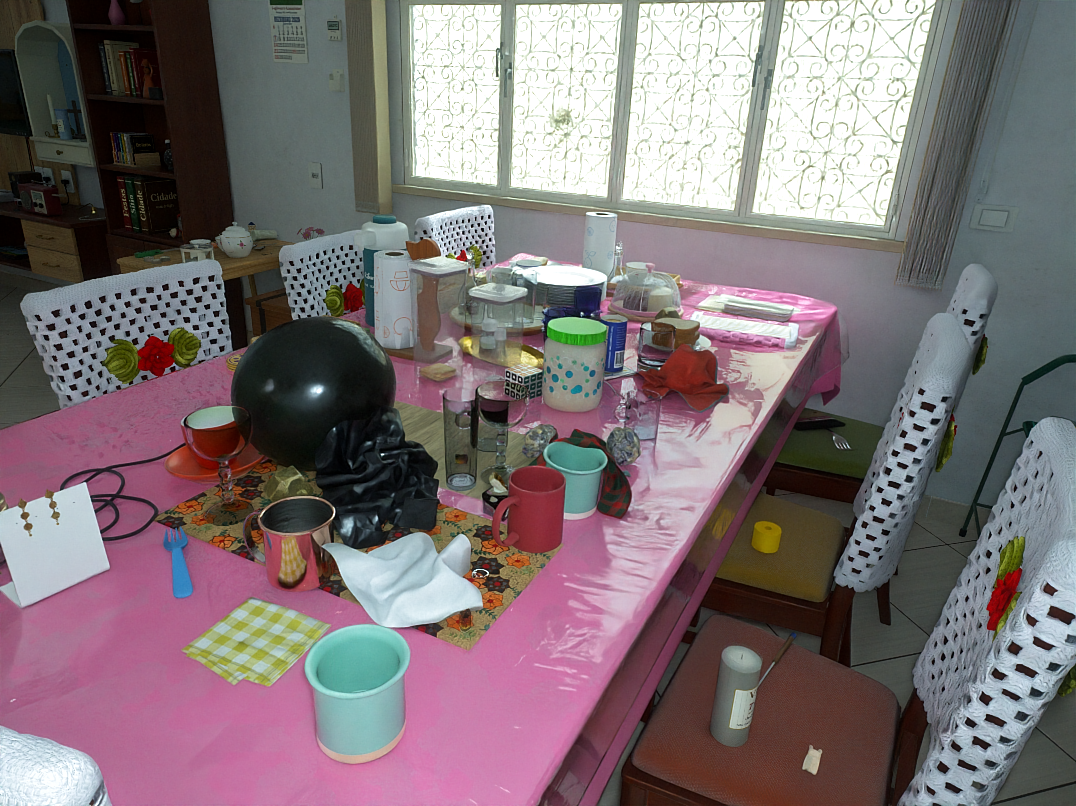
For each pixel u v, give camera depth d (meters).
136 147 3.759
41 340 1.471
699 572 1.298
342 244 2.132
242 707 0.794
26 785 0.473
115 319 1.599
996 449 2.489
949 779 0.912
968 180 2.362
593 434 1.379
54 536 0.940
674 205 2.820
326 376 1.141
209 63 3.587
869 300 2.601
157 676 0.830
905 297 2.547
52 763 0.486
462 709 0.800
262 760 0.733
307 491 1.136
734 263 2.776
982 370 2.510
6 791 0.475
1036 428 1.089
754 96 2.576
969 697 0.936
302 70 3.413
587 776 0.912
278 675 0.835
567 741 0.748
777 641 1.371
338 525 1.062
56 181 4.438
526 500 1.033
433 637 0.902
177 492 1.190
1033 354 2.429
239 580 0.990
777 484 2.147
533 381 1.588
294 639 0.884
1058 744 1.803
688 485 1.258
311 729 0.770
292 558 0.937
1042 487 1.057
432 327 1.790
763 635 1.385
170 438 1.362
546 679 0.835
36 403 3.344
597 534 1.123
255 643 0.875
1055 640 0.784
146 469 1.254
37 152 4.137
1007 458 2.559
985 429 2.562
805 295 2.694
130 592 0.960
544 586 1.002
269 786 0.705
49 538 0.936
